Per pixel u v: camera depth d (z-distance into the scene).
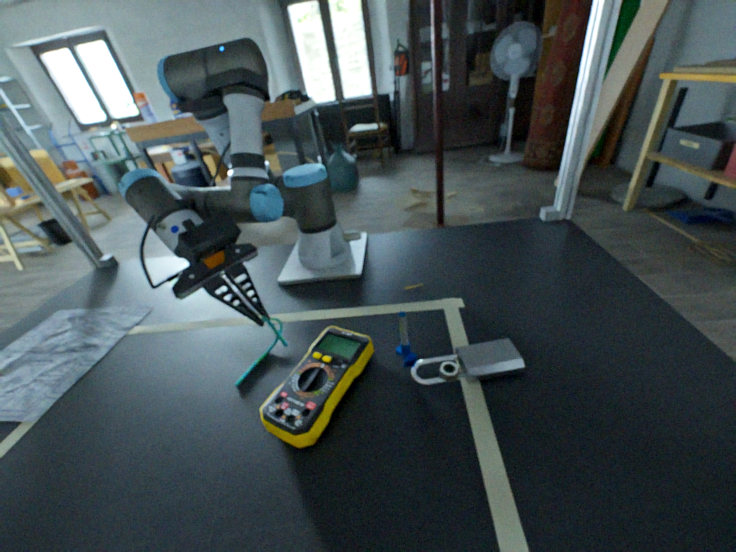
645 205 2.174
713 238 1.788
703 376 0.376
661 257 1.716
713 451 0.311
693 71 1.629
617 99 2.160
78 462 0.404
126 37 4.134
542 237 0.691
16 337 0.671
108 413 0.463
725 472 0.296
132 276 0.834
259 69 0.476
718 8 1.887
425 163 3.931
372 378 0.445
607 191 2.498
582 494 0.298
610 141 2.797
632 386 0.379
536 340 0.458
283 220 3.026
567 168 0.679
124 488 0.368
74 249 3.223
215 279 0.434
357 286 0.640
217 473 0.366
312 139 3.102
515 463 0.328
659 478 0.299
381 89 4.462
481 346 0.432
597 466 0.315
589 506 0.290
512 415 0.371
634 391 0.373
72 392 0.510
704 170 1.636
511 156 3.518
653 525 0.272
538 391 0.391
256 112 0.491
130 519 0.339
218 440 0.401
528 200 2.578
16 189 3.379
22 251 3.402
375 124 4.128
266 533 0.310
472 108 3.961
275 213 0.510
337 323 0.554
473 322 0.507
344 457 0.360
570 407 0.369
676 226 1.944
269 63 4.198
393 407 0.403
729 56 1.851
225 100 0.479
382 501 0.318
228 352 0.534
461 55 3.657
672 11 2.193
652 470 0.306
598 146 2.785
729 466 0.299
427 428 0.373
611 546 0.265
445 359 0.435
